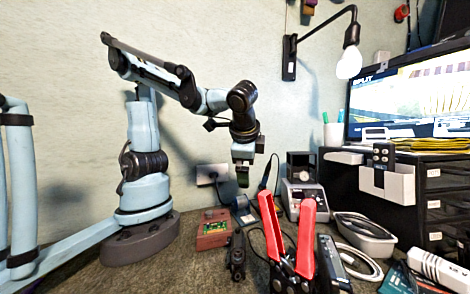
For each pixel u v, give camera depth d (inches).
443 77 25.62
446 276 12.42
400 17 35.82
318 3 30.76
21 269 11.60
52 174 20.53
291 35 27.84
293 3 29.18
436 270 12.65
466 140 16.93
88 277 15.45
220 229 17.88
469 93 24.33
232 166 27.06
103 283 14.68
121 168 16.84
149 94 18.03
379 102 30.11
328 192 24.97
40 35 19.89
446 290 12.52
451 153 17.00
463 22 28.36
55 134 20.41
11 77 19.43
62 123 20.51
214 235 16.89
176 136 24.03
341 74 21.03
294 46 27.71
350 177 21.52
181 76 11.67
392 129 29.08
